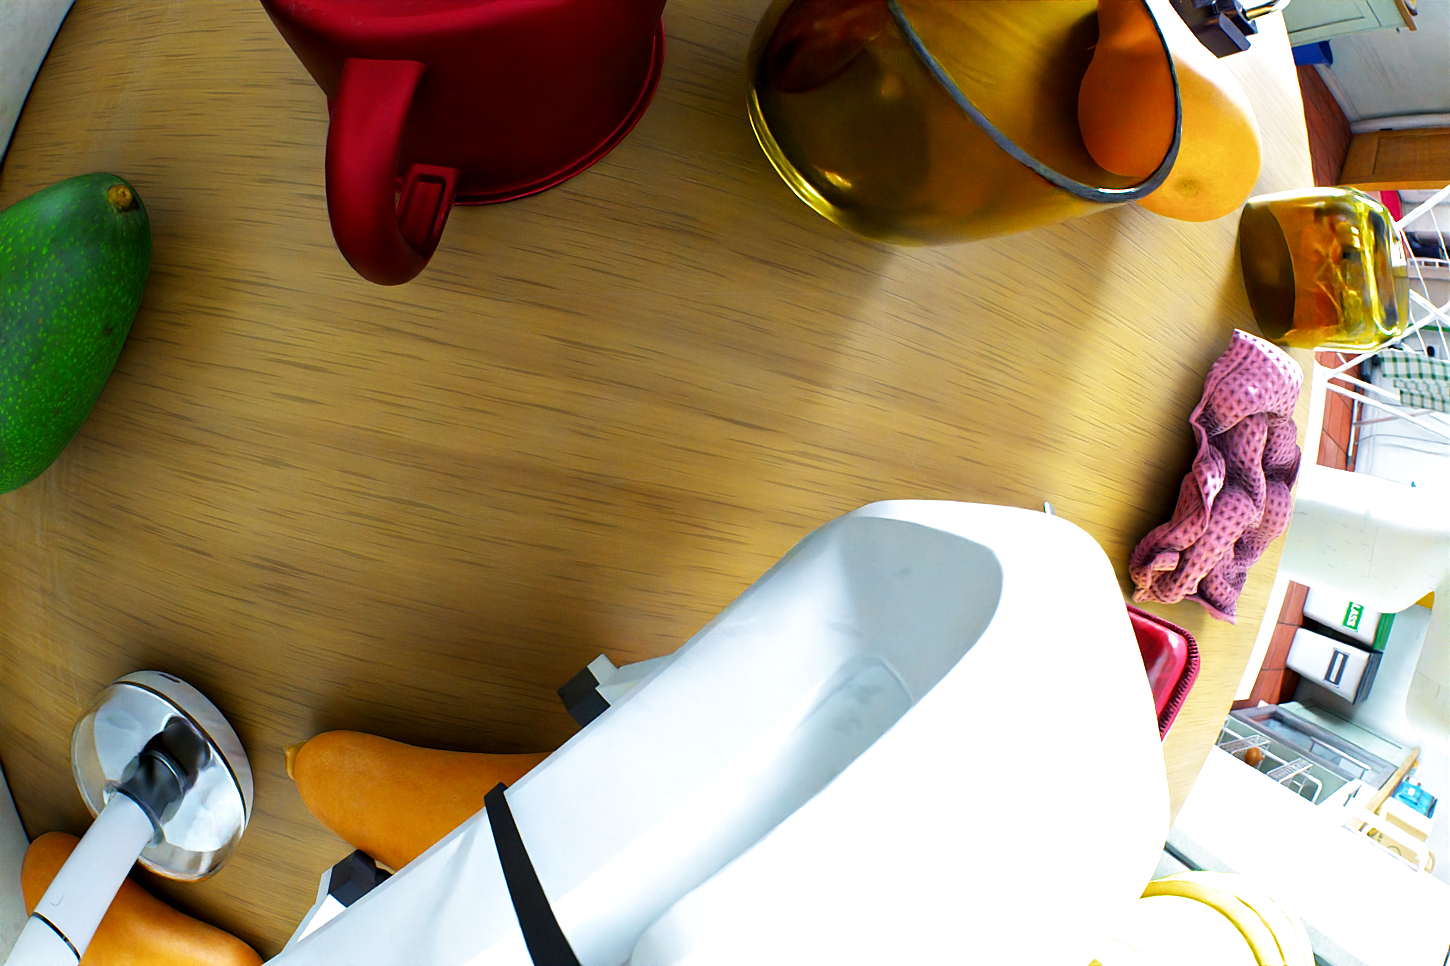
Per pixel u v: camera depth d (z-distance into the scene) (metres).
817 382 0.168
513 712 0.163
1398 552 0.228
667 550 0.166
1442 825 0.781
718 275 0.157
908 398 0.175
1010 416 0.185
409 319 0.141
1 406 0.068
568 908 0.063
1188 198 0.148
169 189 0.115
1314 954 0.378
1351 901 0.412
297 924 0.156
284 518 0.141
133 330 0.120
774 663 0.084
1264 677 1.795
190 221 0.120
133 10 0.093
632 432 0.159
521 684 0.163
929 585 0.073
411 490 0.148
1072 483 0.195
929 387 0.176
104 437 0.121
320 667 0.148
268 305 0.131
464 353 0.146
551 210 0.145
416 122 0.094
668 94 0.146
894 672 0.068
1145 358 0.197
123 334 0.101
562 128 0.118
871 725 0.066
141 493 0.127
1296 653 1.801
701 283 0.157
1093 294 0.187
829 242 0.163
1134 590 0.208
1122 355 0.194
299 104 0.122
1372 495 0.263
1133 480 0.204
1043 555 0.057
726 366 0.162
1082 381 0.190
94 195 0.078
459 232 0.141
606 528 0.161
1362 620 1.478
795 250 0.161
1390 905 0.343
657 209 0.151
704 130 0.150
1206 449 0.182
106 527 0.125
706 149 0.151
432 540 0.151
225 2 0.106
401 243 0.096
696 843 0.064
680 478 0.164
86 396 0.096
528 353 0.150
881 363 0.171
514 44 0.074
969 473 0.184
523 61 0.080
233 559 0.138
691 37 0.144
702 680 0.091
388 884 0.083
